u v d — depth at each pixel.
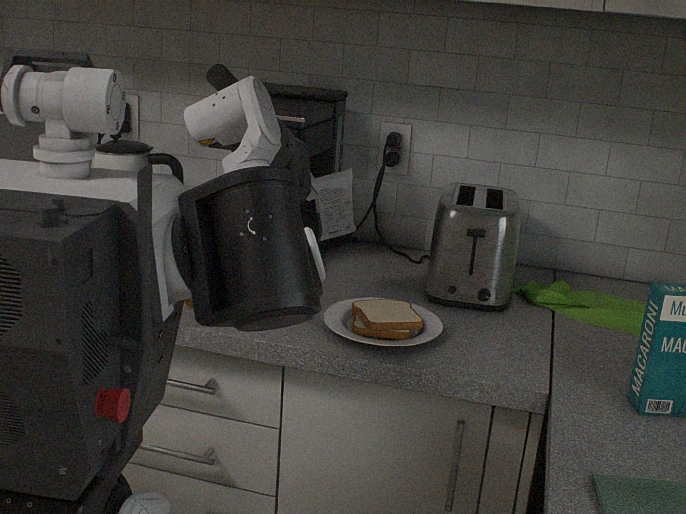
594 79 1.618
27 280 0.636
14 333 0.652
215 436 1.427
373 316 1.328
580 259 1.735
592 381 1.233
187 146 1.912
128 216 0.730
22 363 0.666
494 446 1.282
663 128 1.609
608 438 1.069
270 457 1.408
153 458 1.481
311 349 1.277
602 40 1.592
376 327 1.300
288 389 1.356
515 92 1.669
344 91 1.687
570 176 1.689
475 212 1.441
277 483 1.429
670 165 1.627
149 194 0.697
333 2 1.717
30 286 0.637
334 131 1.655
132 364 0.777
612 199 1.679
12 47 1.963
